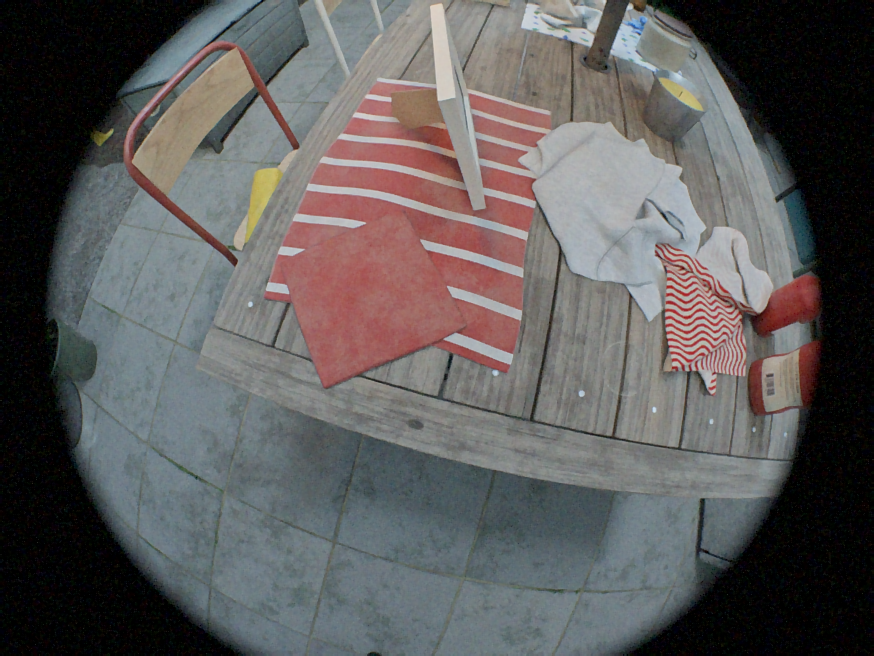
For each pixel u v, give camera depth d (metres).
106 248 1.273
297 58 1.641
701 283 0.357
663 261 0.373
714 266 0.364
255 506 0.951
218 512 0.937
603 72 0.507
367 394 0.343
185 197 1.330
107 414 1.025
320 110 1.459
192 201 1.320
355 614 0.842
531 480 0.981
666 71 0.393
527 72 0.497
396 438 0.330
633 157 0.393
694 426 0.323
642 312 0.365
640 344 0.354
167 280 1.200
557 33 0.550
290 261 0.380
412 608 0.854
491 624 0.829
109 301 1.179
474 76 0.490
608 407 0.335
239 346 0.358
